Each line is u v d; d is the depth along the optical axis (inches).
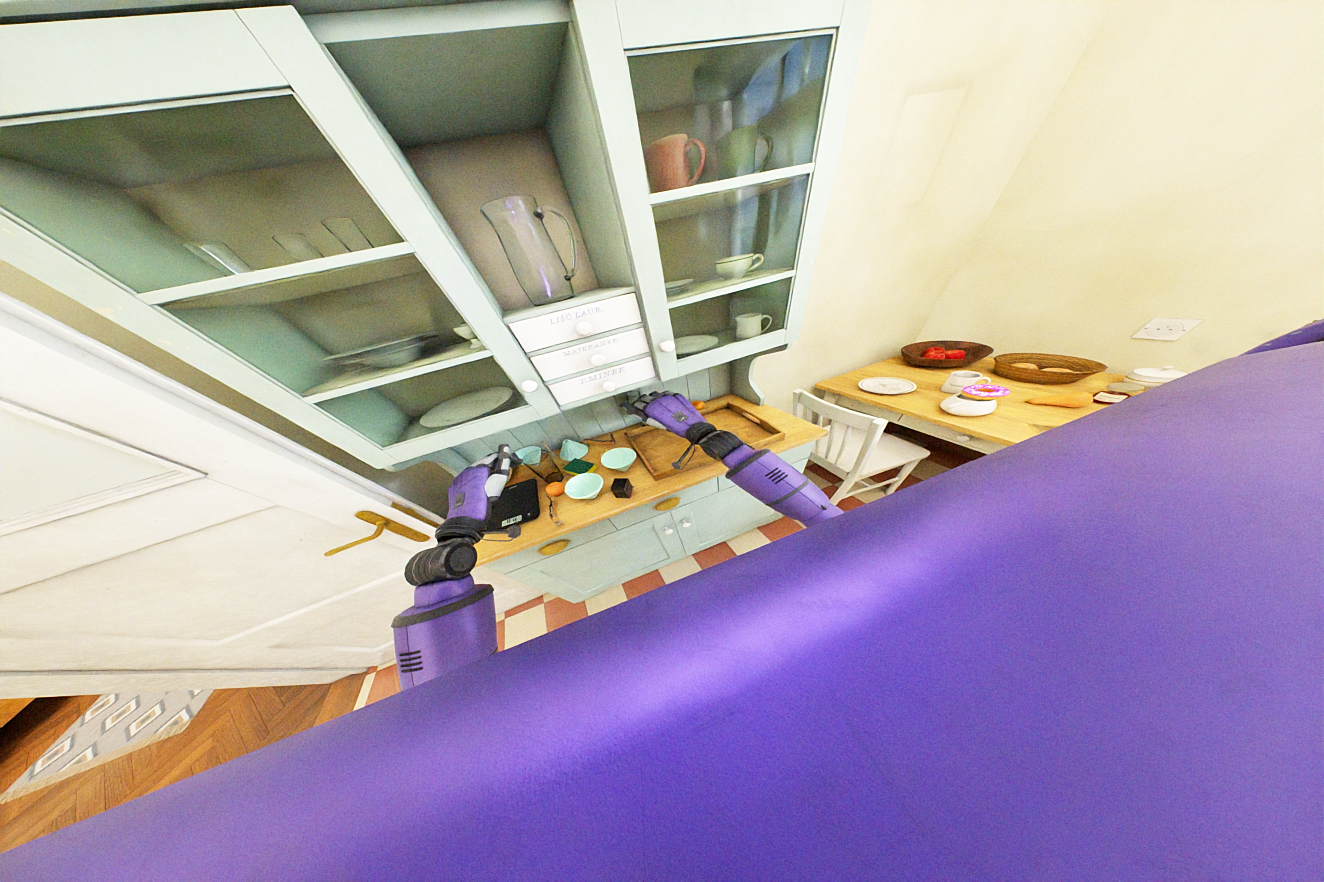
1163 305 34.17
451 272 16.80
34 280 18.57
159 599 24.78
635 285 21.58
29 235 11.48
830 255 37.63
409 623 15.59
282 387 18.00
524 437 39.74
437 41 12.20
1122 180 32.51
